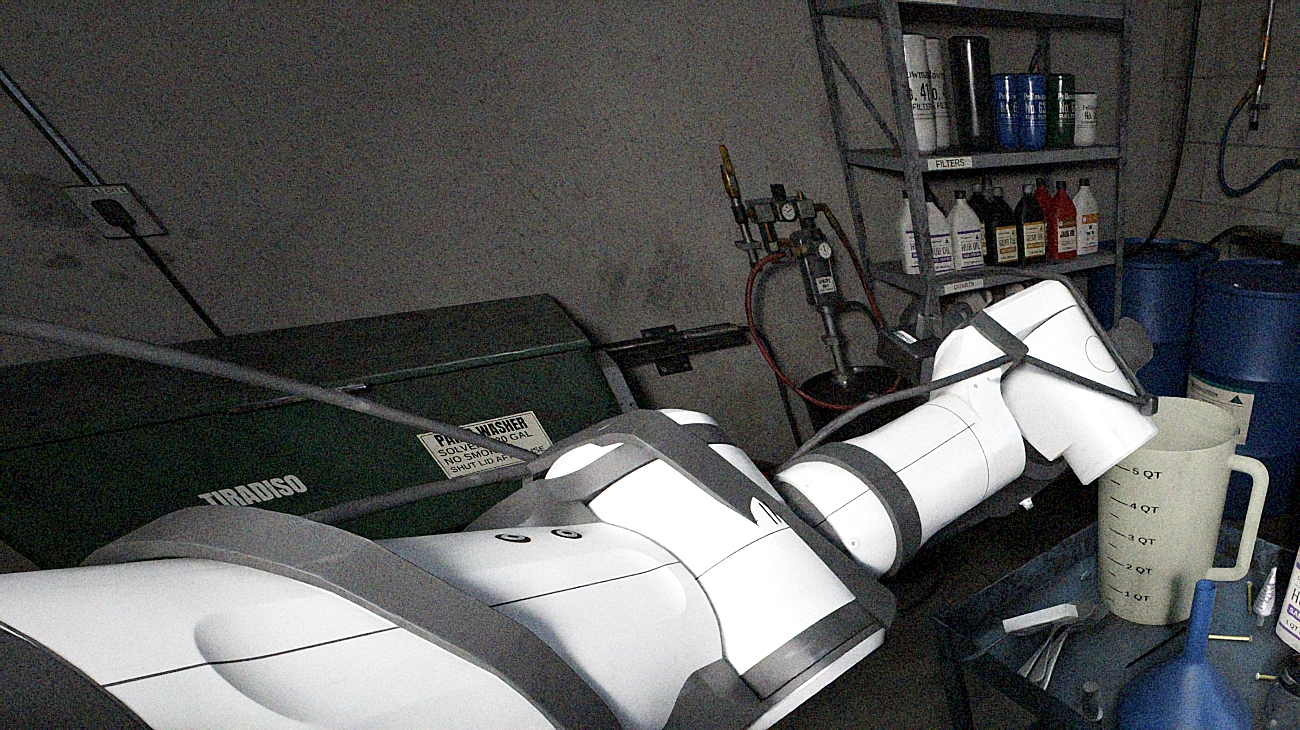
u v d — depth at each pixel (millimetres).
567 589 188
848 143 2000
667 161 1748
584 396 1391
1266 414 2340
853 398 1929
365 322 1422
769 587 252
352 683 130
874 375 2084
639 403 1997
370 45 1350
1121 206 2238
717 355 2068
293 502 1189
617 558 213
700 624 232
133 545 127
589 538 212
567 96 1568
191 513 134
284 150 1348
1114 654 819
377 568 142
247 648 119
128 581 115
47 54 1140
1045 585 933
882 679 1935
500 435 1333
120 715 100
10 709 91
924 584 2307
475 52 1443
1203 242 2775
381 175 1447
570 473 228
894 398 327
